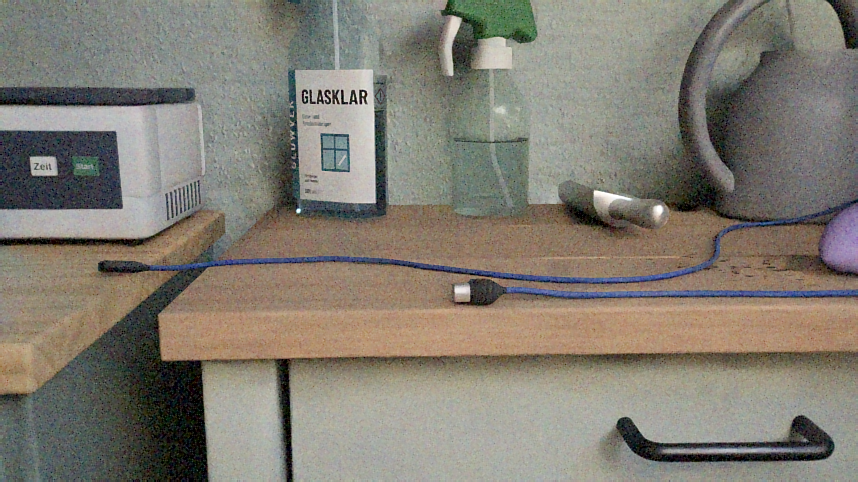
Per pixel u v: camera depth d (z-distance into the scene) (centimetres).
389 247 55.1
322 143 64.4
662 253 52.9
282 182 74.3
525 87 73.3
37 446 38.2
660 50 73.0
